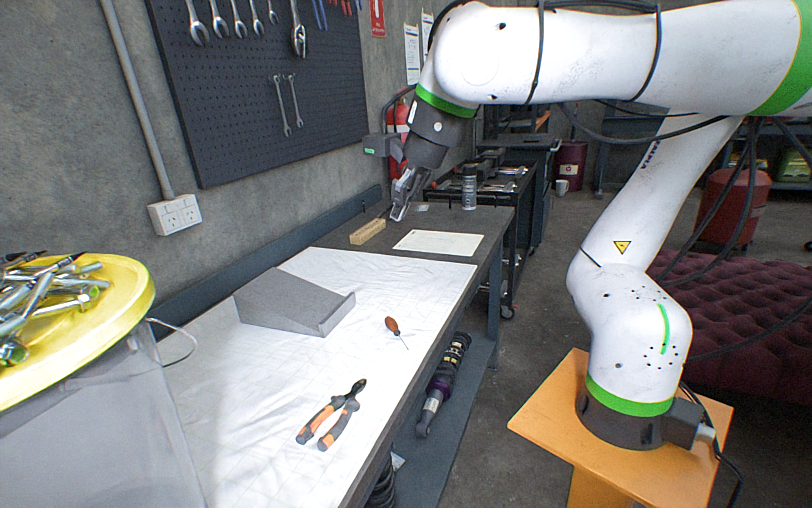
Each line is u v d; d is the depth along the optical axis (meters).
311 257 1.444
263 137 1.311
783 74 0.430
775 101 0.456
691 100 0.469
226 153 1.158
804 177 4.311
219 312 1.123
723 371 1.694
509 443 1.747
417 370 0.850
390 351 0.914
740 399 1.894
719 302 1.976
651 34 0.439
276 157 1.349
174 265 1.069
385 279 1.248
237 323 1.064
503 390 2.042
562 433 0.699
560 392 0.788
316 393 0.804
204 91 1.068
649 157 0.699
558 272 3.195
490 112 4.336
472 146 3.817
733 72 0.435
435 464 1.445
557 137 5.489
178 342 0.999
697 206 4.439
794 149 4.288
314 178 1.589
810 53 0.419
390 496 1.287
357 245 1.526
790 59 0.422
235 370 0.885
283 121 1.360
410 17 2.225
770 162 4.730
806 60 0.422
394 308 1.086
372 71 1.910
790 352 1.646
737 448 1.657
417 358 0.885
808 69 0.426
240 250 1.277
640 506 1.464
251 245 1.318
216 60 1.091
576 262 0.794
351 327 1.014
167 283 1.056
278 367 0.886
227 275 1.199
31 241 0.779
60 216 0.819
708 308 1.943
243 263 1.252
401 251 1.446
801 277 2.149
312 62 1.464
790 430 1.721
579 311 0.738
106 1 0.832
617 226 0.725
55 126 0.793
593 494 0.774
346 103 1.701
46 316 0.366
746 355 1.655
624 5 0.437
